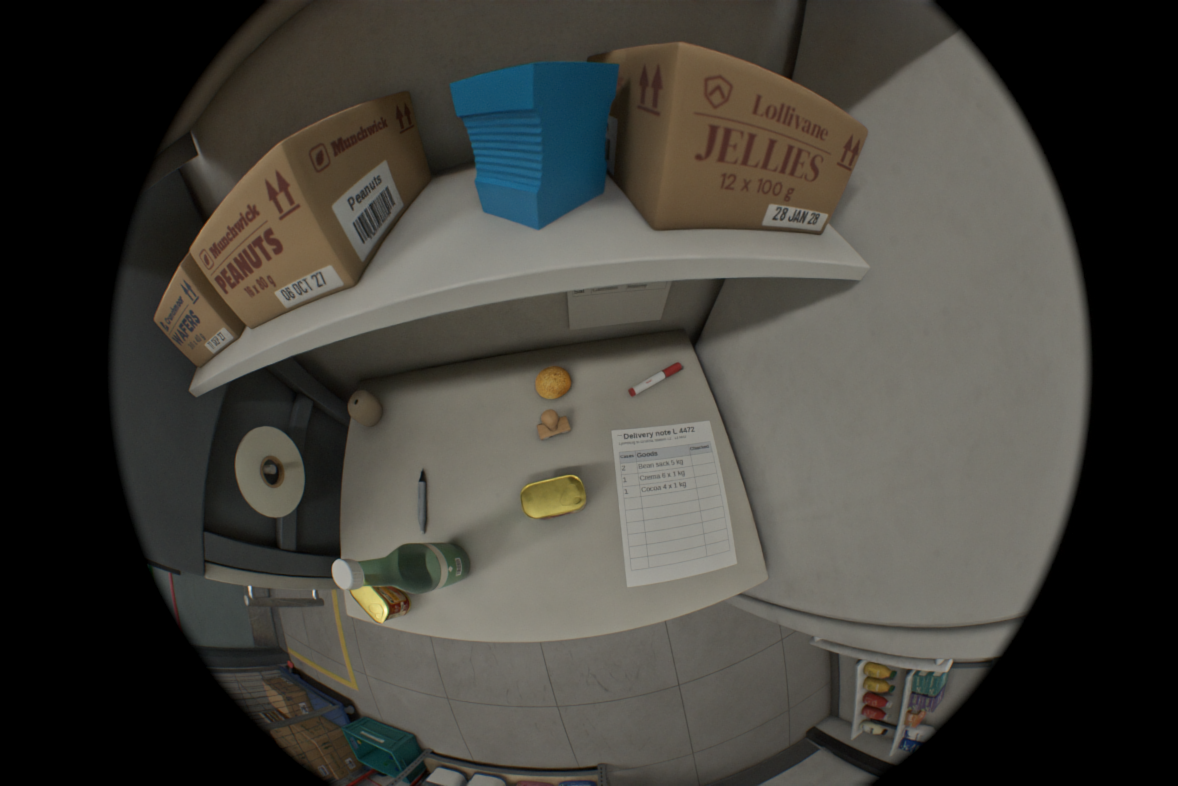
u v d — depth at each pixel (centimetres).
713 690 69.1
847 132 10.3
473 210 19.1
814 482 32.2
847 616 19.2
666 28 16.0
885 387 20.3
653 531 44.1
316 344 13.9
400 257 16.1
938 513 11.0
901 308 17.0
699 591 37.7
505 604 36.1
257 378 27.9
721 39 16.5
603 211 18.4
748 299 45.2
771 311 39.6
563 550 42.2
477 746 41.9
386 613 26.0
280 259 10.1
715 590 37.5
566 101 10.9
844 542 24.4
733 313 50.9
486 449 51.6
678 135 11.4
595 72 10.5
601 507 46.5
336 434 52.4
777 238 18.0
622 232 16.8
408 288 14.1
